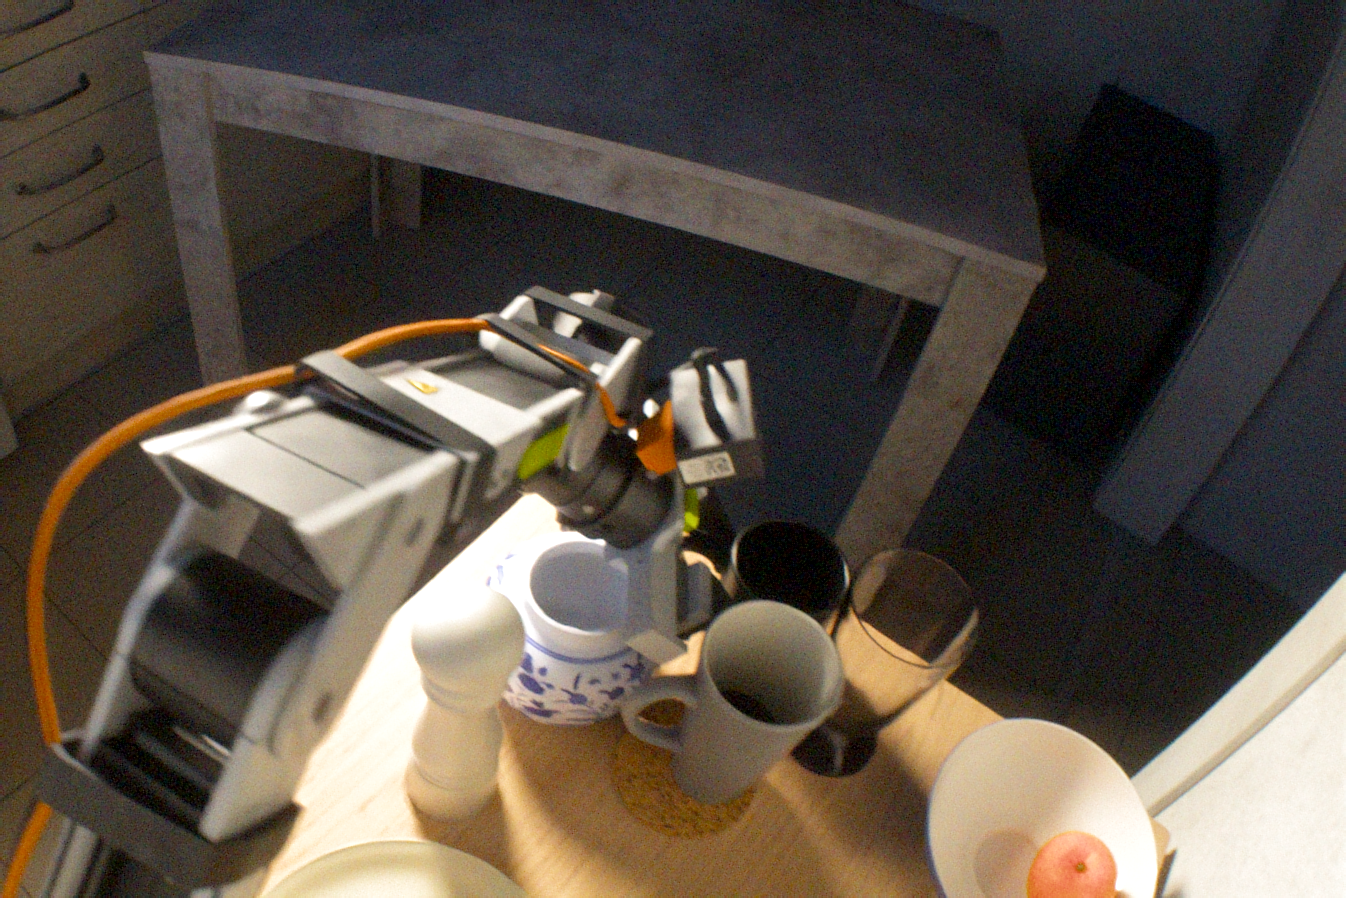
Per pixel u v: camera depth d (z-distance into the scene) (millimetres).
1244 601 1462
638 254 2251
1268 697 493
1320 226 1072
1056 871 479
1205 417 1383
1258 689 516
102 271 1823
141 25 1597
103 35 1552
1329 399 1240
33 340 1780
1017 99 2231
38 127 1555
